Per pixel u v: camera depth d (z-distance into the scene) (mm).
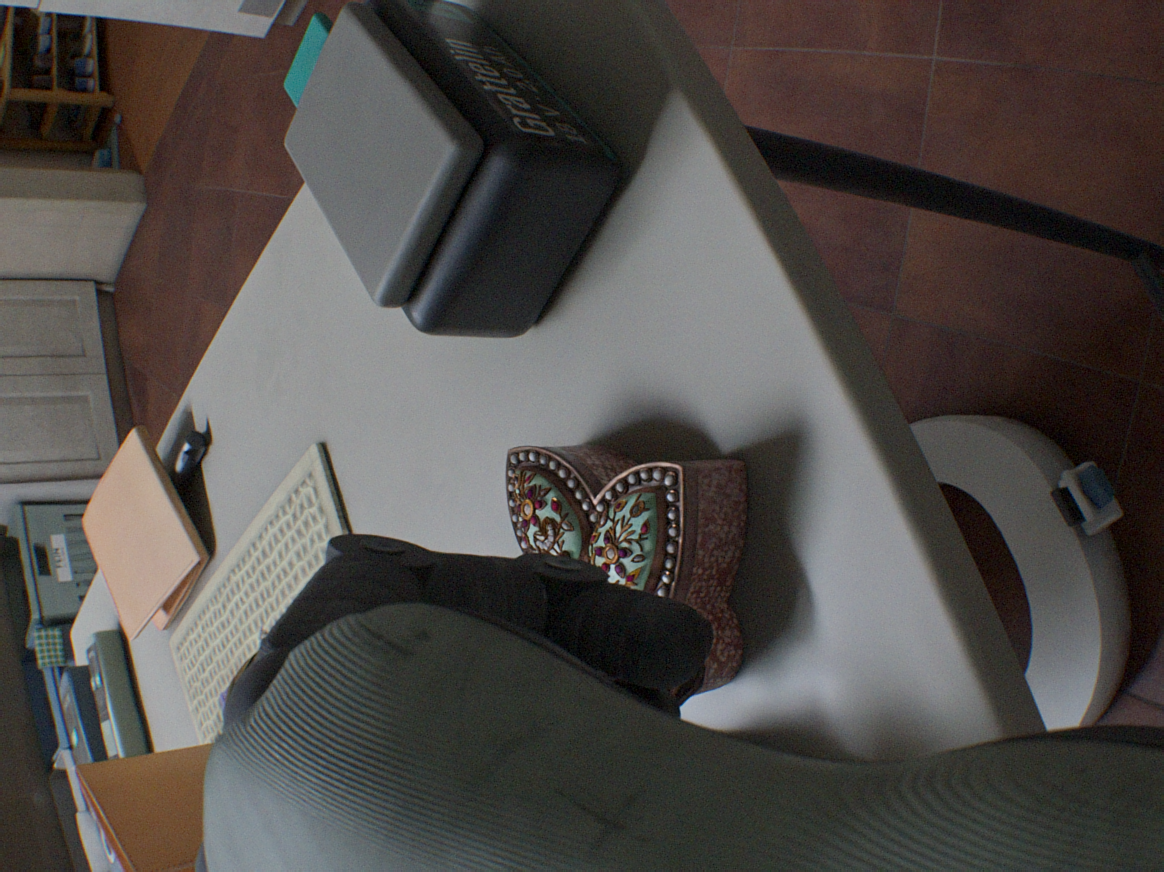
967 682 215
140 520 548
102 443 2888
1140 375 874
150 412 2901
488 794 70
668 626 138
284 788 76
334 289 417
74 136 3479
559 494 271
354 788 73
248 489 491
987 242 991
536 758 71
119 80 3269
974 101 984
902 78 1048
